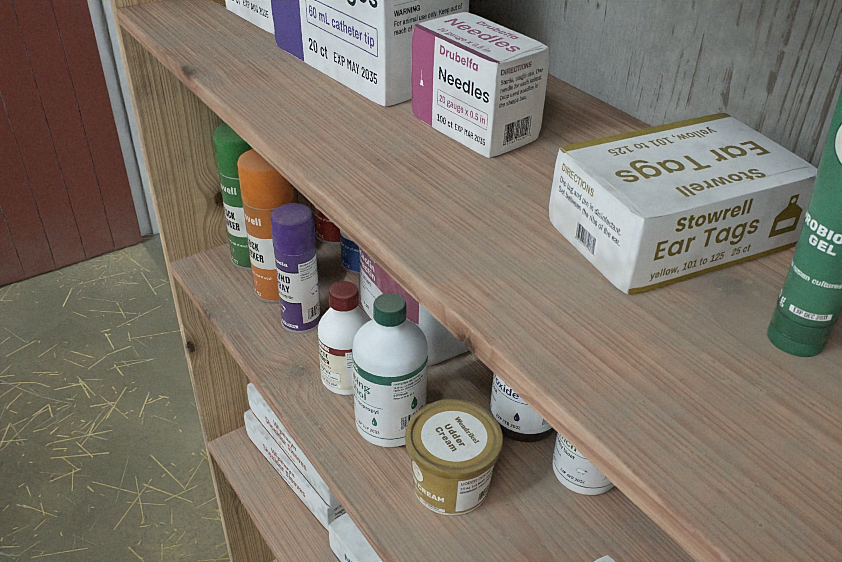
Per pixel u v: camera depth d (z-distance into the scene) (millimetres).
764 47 589
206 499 1937
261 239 1000
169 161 1048
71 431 2098
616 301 505
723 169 522
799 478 397
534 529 791
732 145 549
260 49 821
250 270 1117
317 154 648
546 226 571
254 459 1332
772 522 376
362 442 875
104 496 1937
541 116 662
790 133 596
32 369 2277
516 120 642
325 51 756
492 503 814
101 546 1828
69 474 1986
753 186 506
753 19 589
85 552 1815
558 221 562
